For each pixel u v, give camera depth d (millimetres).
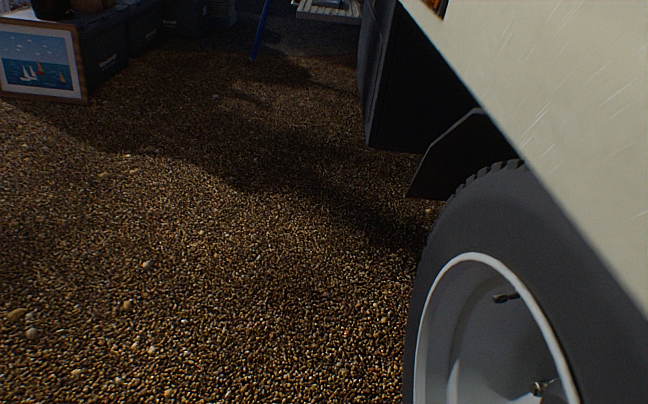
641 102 134
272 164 1589
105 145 1581
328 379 869
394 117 953
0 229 1144
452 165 679
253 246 1188
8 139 1533
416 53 856
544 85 193
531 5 212
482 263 484
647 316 249
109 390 802
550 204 359
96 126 1700
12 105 1768
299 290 1068
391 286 1111
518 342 637
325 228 1298
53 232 1150
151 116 1825
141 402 792
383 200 1461
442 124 962
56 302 963
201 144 1655
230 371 861
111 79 2132
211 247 1164
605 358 275
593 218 151
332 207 1392
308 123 1943
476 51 282
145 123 1759
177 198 1339
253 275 1099
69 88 1803
